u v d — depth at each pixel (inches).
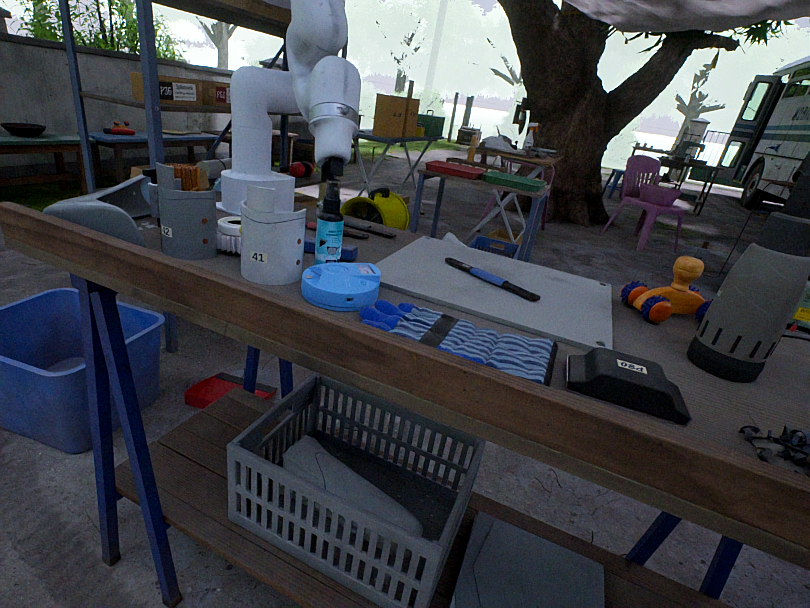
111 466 35.21
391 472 41.65
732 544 33.12
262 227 24.06
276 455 42.29
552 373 20.80
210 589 39.69
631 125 572.39
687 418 18.05
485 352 20.43
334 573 31.76
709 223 257.17
